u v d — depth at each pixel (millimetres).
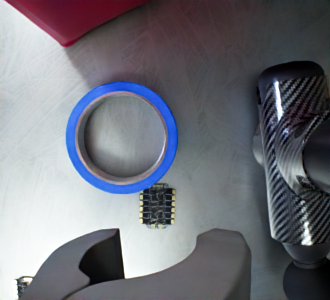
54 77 306
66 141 291
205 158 322
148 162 320
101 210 325
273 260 338
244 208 329
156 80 310
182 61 309
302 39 309
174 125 292
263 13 305
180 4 301
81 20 252
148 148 318
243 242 157
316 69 241
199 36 306
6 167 316
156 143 318
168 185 324
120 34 303
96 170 306
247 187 327
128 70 308
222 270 123
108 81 309
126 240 330
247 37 307
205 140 319
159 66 309
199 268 125
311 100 237
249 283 137
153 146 318
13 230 325
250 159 323
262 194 328
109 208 325
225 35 307
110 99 311
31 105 309
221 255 136
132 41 305
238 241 158
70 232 327
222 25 305
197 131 318
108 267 167
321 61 313
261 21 306
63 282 119
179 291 111
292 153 224
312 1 304
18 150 314
